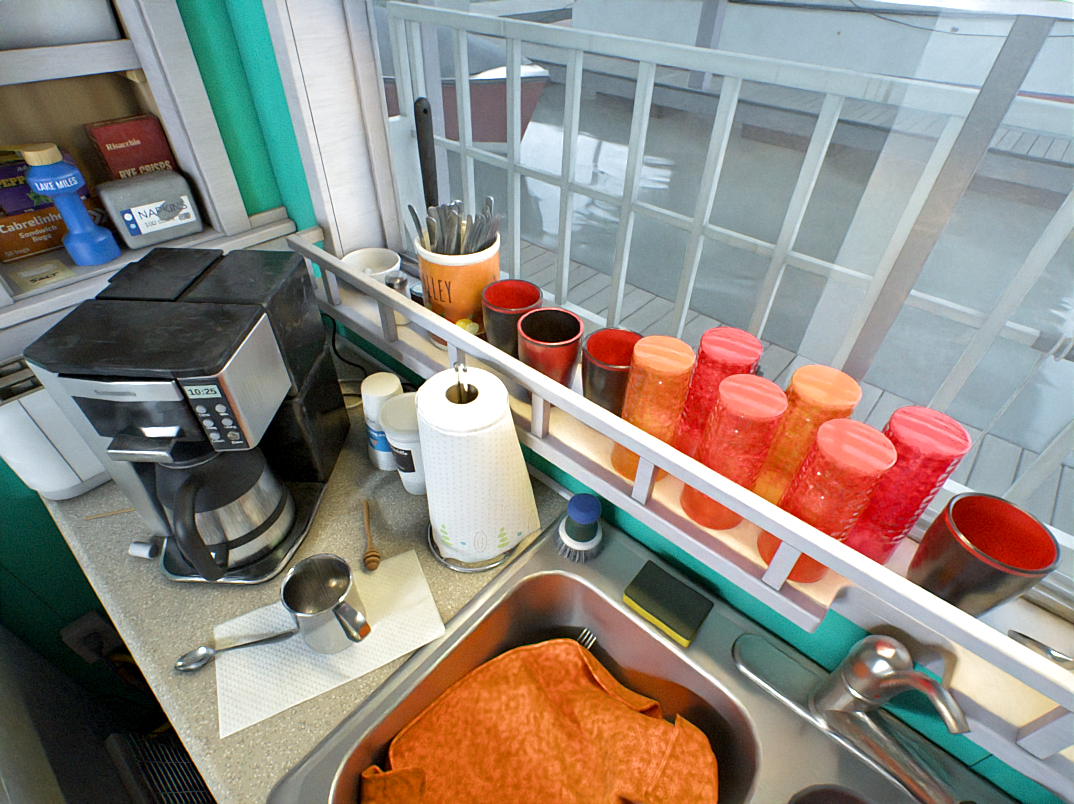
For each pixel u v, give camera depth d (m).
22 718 0.857
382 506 0.892
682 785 0.628
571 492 0.911
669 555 0.819
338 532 0.853
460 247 0.880
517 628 0.847
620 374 0.676
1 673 0.896
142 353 0.594
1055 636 0.555
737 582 0.616
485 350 0.737
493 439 0.664
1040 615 0.572
